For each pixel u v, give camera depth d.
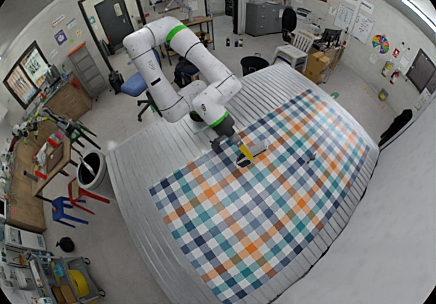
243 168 0.820
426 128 0.239
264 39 3.436
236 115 1.004
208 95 0.573
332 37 1.715
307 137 0.894
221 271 0.565
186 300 0.483
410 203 0.212
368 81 2.493
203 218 0.702
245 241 0.635
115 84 2.353
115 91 2.462
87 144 1.996
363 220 0.479
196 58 0.563
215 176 0.807
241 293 0.497
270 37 3.541
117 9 3.730
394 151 0.565
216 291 0.510
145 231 0.669
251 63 2.304
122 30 3.577
